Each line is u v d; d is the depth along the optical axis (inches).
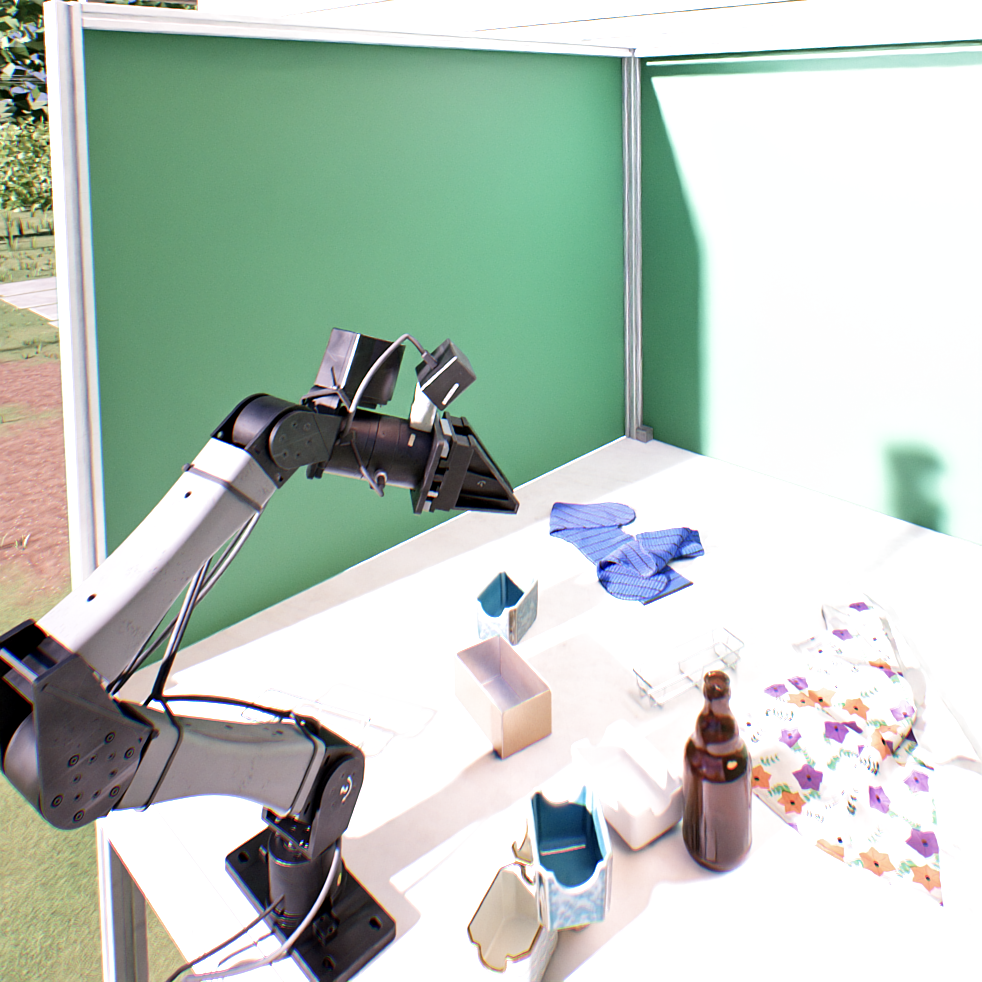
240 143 46.98
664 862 32.48
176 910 31.31
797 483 64.03
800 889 31.32
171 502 26.89
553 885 27.24
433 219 57.29
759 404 65.90
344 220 52.11
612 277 71.87
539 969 27.87
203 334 45.78
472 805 35.20
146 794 24.77
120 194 42.41
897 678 41.02
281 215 48.96
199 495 26.67
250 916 30.47
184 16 43.34
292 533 50.15
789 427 64.24
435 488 31.89
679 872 32.05
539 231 65.03
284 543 49.78
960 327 55.41
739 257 66.42
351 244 52.54
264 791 28.06
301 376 50.26
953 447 56.11
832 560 53.68
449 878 31.89
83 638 23.38
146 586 24.70
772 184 64.13
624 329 73.17
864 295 59.70
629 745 37.04
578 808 30.91
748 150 65.38
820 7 63.54
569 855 30.30
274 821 30.86
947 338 56.01
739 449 67.34
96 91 41.43
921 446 57.55
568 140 67.16
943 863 32.23
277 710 30.62
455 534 57.34
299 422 28.69
